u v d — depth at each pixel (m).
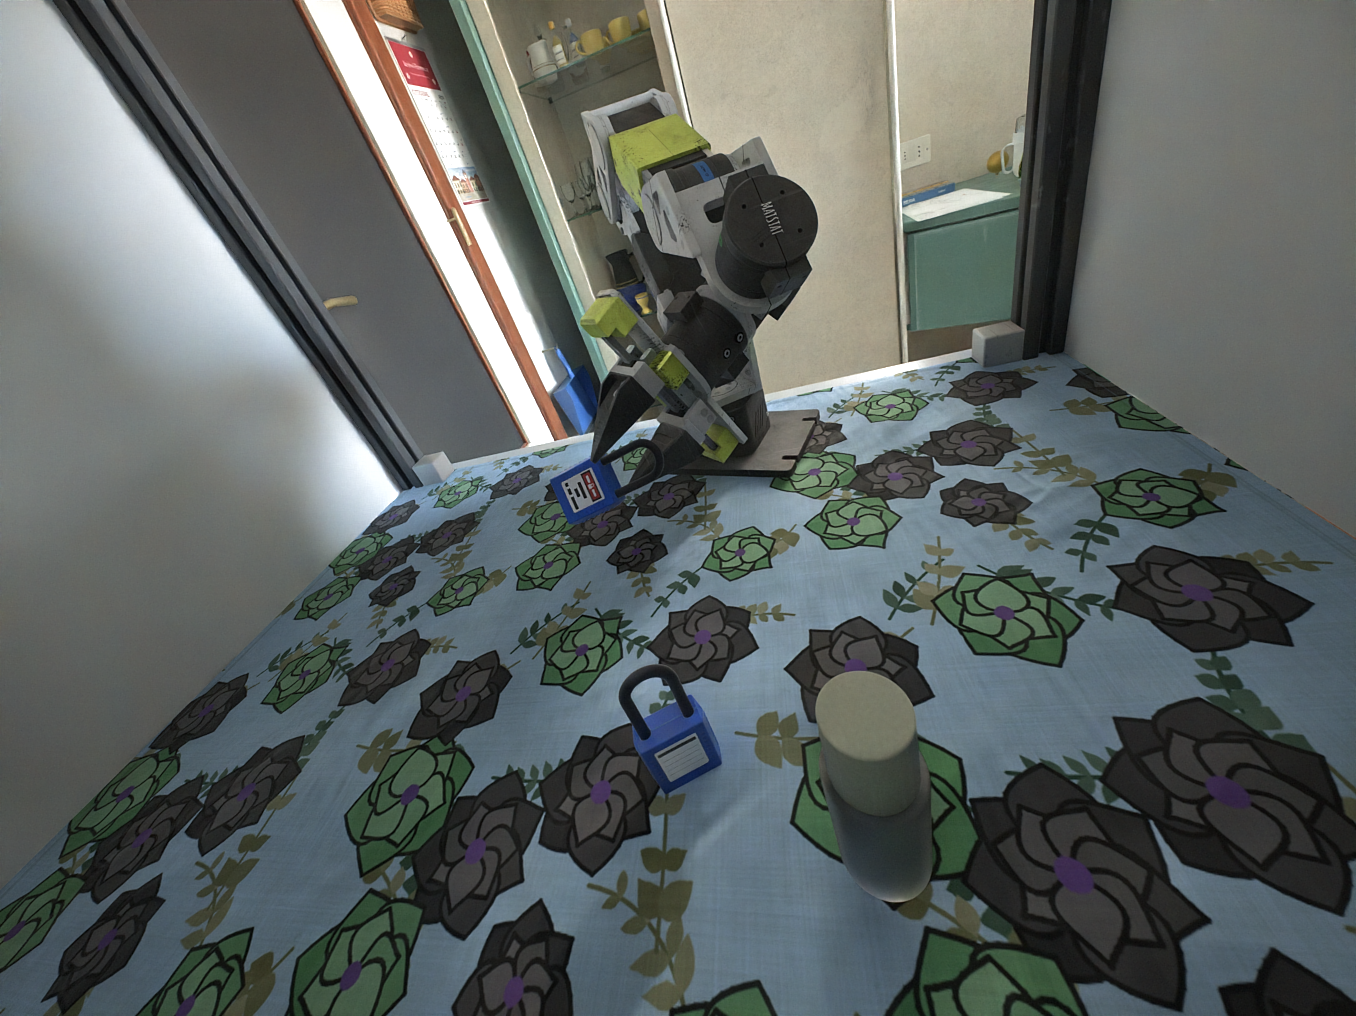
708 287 0.352
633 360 0.337
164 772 0.409
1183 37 0.327
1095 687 0.254
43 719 0.391
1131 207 0.399
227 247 0.585
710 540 0.446
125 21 0.492
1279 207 0.285
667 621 0.380
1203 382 0.359
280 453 0.603
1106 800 0.216
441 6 1.486
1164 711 0.236
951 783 0.238
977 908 0.200
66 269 0.448
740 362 0.379
